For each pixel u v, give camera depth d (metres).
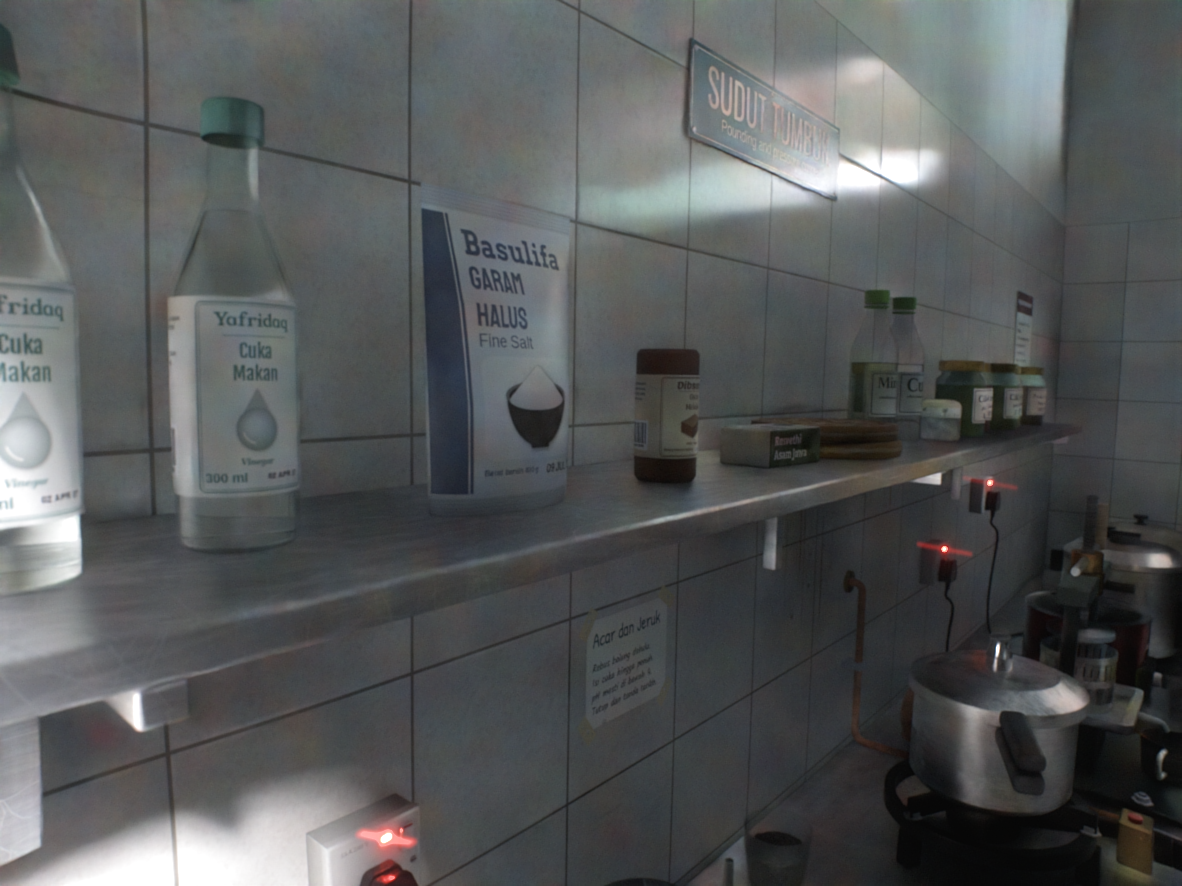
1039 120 2.306
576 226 0.775
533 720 0.783
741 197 1.010
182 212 0.493
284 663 0.572
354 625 0.336
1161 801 1.198
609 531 0.468
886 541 1.518
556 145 0.745
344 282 0.586
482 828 0.740
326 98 0.562
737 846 1.100
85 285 0.453
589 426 0.814
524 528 0.468
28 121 0.426
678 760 0.998
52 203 0.437
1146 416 2.585
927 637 1.774
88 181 0.449
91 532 0.434
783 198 1.096
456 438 0.492
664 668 0.953
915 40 1.456
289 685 0.576
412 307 0.634
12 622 0.278
